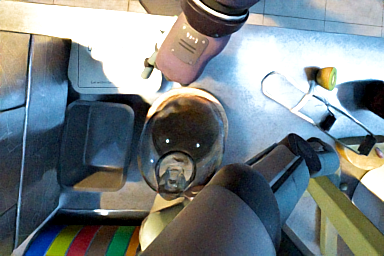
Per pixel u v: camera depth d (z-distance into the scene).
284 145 0.065
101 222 0.321
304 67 0.360
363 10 1.327
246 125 0.349
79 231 0.290
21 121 0.231
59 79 0.286
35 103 0.248
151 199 0.332
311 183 0.300
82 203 0.321
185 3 0.109
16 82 0.221
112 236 0.286
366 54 0.373
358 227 0.215
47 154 0.273
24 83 0.231
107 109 0.325
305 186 0.053
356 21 1.322
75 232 0.285
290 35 0.358
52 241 0.271
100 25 0.298
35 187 0.257
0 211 0.213
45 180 0.273
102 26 0.298
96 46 0.295
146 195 0.331
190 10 0.107
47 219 0.316
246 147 0.349
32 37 0.239
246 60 0.350
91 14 0.325
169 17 0.337
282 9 1.271
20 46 0.223
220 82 0.345
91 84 0.294
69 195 0.319
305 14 1.286
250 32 0.351
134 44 0.301
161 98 0.316
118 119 0.326
